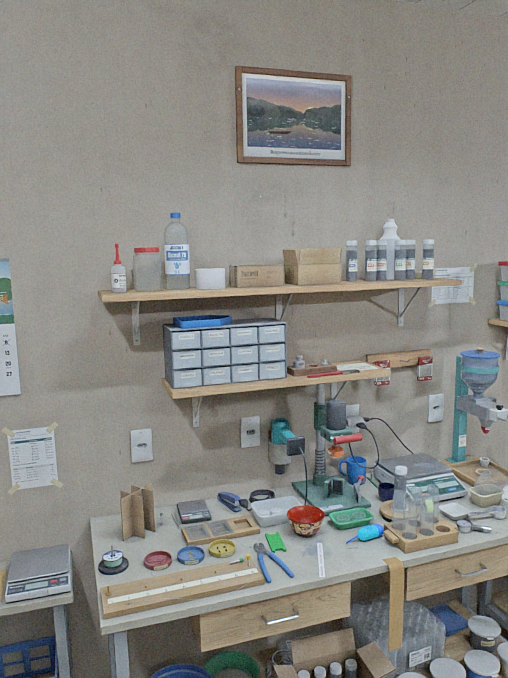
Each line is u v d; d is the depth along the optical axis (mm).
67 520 1962
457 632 2320
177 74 1859
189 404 2042
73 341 1880
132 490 1889
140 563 1679
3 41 1683
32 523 1925
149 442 2005
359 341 2226
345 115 2058
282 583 1567
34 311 1827
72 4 1728
